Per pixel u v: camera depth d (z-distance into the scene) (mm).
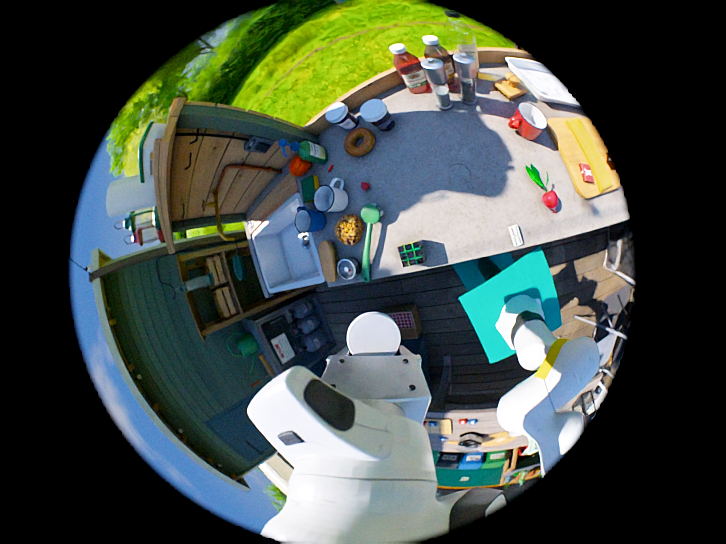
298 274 1093
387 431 60
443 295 1253
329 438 50
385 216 465
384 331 209
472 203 326
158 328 822
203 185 473
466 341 1203
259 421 65
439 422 685
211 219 742
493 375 1069
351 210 520
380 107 281
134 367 417
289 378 67
